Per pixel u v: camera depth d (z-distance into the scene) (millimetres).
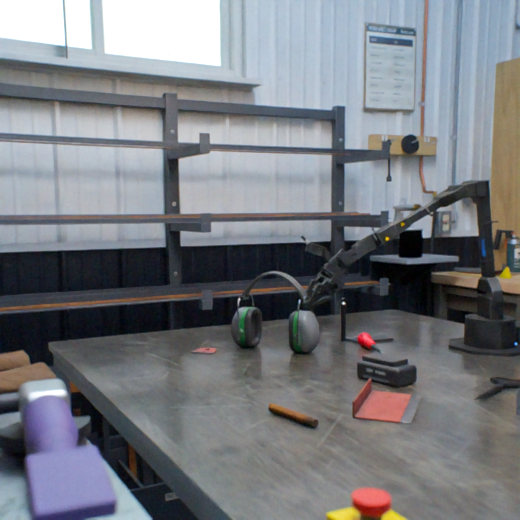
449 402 1313
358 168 3116
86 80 2531
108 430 2607
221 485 927
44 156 2482
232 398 1342
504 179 3406
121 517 726
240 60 2824
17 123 2432
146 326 2710
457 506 866
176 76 2576
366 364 1470
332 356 1713
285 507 859
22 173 2452
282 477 952
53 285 2530
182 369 1588
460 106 3377
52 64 2374
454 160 3373
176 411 1261
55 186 2503
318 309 3065
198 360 1680
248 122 2850
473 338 1782
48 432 796
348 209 3122
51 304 2299
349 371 1556
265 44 2860
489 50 3435
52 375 1211
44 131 2476
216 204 2811
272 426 1170
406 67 3179
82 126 2536
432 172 3331
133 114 2621
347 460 1014
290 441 1095
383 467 988
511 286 2906
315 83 2983
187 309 2786
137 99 2569
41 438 790
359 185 3120
